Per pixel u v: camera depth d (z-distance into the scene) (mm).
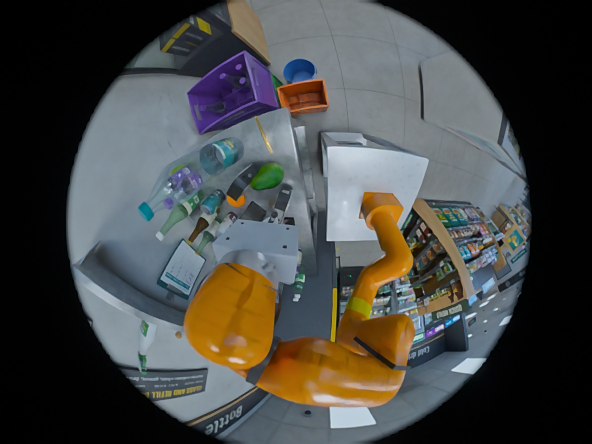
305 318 701
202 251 560
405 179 314
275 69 486
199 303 53
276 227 207
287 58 399
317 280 908
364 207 399
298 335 612
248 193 441
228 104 459
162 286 262
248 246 147
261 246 152
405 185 329
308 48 308
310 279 925
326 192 868
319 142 971
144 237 231
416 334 967
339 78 506
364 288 269
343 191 402
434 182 893
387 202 335
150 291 203
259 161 346
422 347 849
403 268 212
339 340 163
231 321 54
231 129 270
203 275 536
